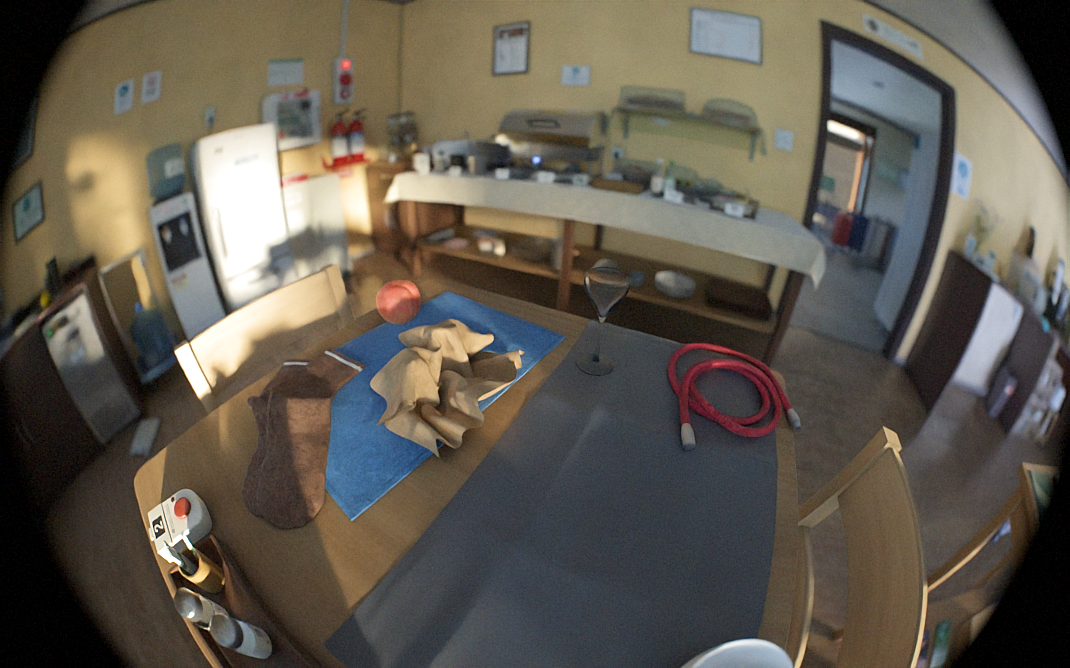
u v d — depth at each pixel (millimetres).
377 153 2720
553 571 249
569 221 1771
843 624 407
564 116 1770
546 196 1732
